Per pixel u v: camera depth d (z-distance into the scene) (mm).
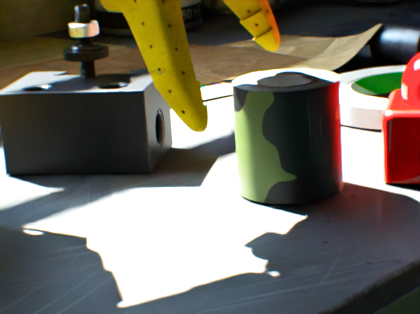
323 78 459
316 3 1055
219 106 645
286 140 444
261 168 452
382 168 498
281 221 435
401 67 657
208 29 939
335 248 402
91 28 529
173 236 426
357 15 961
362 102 573
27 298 374
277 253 401
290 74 473
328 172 454
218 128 592
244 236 421
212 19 996
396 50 721
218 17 1006
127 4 428
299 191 450
